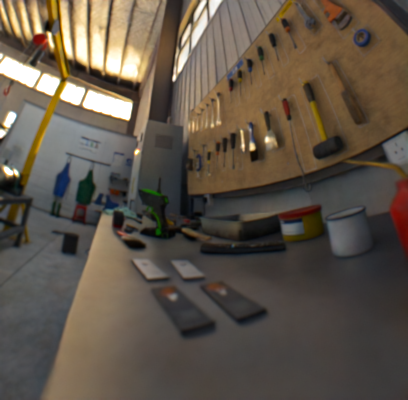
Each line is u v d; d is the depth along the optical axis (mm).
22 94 9057
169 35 5330
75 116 10148
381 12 485
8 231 678
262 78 1046
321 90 647
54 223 1886
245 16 1923
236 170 925
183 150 2281
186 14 5372
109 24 9117
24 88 9394
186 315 73
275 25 1089
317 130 591
